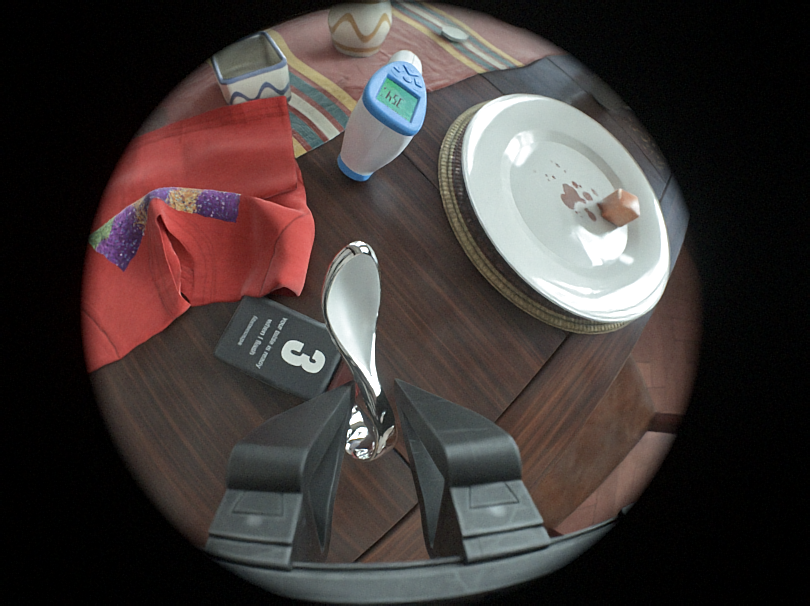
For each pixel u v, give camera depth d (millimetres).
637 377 581
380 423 121
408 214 238
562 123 280
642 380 586
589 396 230
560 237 249
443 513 67
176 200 183
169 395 174
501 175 247
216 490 166
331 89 256
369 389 125
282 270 176
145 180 192
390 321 214
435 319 221
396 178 245
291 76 252
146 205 169
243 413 181
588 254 252
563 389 227
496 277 234
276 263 182
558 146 280
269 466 61
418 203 243
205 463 169
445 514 66
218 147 213
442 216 244
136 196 189
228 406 181
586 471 510
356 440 147
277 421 81
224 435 176
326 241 220
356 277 135
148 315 181
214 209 193
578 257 248
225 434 176
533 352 230
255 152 215
